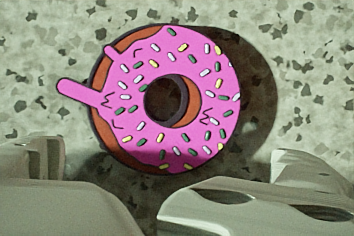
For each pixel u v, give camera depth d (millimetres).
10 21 203
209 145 198
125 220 77
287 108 202
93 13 203
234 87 197
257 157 203
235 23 202
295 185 130
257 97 202
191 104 198
